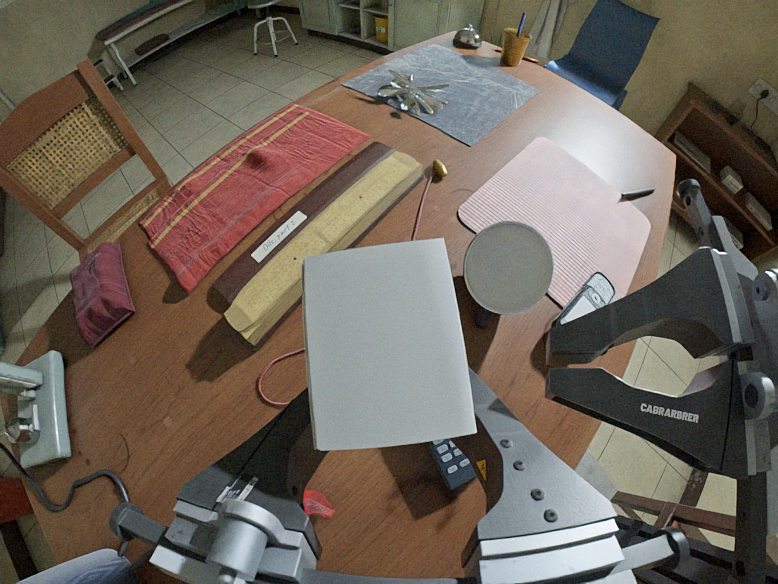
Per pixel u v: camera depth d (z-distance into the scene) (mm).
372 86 552
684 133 1160
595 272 361
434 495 273
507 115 517
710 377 68
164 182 877
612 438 921
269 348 340
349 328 79
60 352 327
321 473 284
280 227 394
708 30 707
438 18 1446
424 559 242
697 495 697
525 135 494
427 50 638
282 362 333
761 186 915
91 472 259
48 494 235
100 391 307
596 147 494
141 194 861
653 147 518
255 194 430
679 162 1303
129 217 827
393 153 418
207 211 422
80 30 1582
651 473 836
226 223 409
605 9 995
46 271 1267
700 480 731
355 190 383
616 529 50
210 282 375
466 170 449
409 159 407
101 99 562
